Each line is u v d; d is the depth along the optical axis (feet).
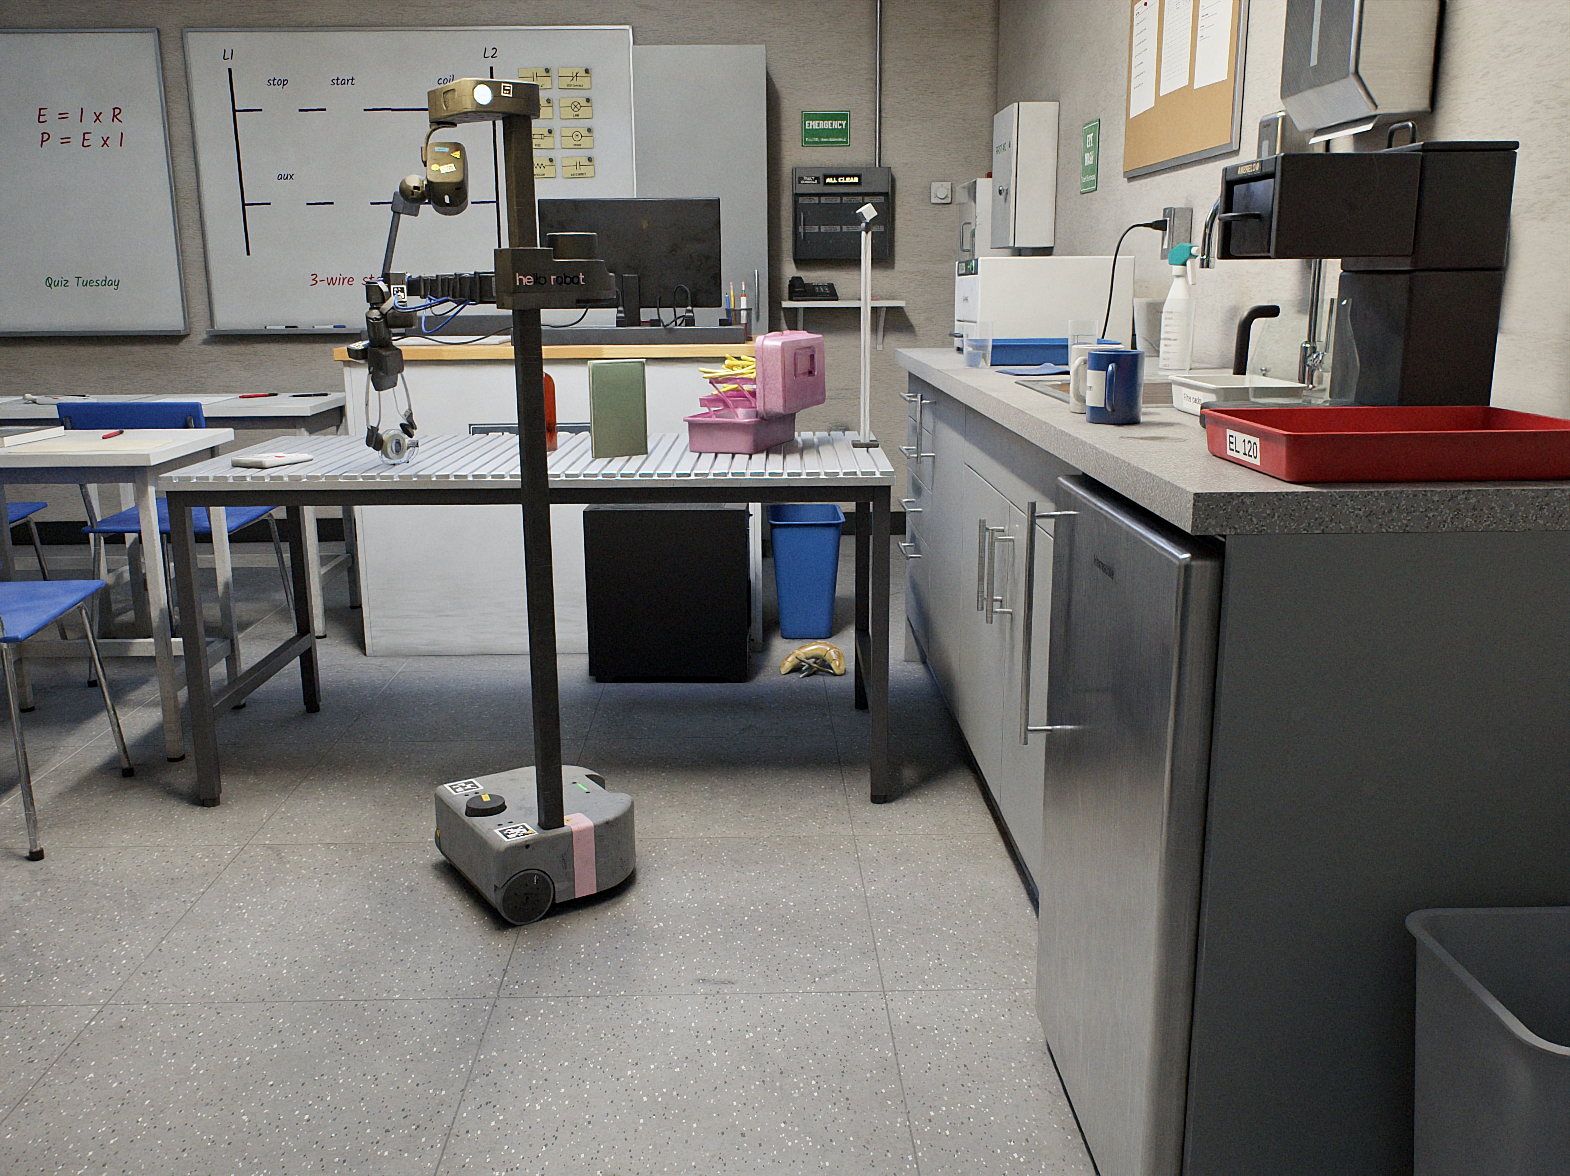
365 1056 6.500
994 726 8.282
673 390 12.872
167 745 10.494
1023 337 10.841
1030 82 15.992
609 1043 6.591
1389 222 5.039
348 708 11.788
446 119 7.075
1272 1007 4.528
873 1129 5.909
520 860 7.710
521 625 13.367
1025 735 6.104
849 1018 6.794
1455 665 4.266
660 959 7.399
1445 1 6.528
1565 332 5.605
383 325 8.827
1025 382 8.223
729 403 9.796
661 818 9.329
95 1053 6.545
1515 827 4.396
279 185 18.209
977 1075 6.301
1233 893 4.430
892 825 9.175
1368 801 4.366
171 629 13.895
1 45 17.747
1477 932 4.319
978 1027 6.702
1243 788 4.347
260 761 10.506
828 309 18.755
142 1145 5.844
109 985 7.177
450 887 8.299
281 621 14.823
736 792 9.787
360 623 14.706
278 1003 6.984
